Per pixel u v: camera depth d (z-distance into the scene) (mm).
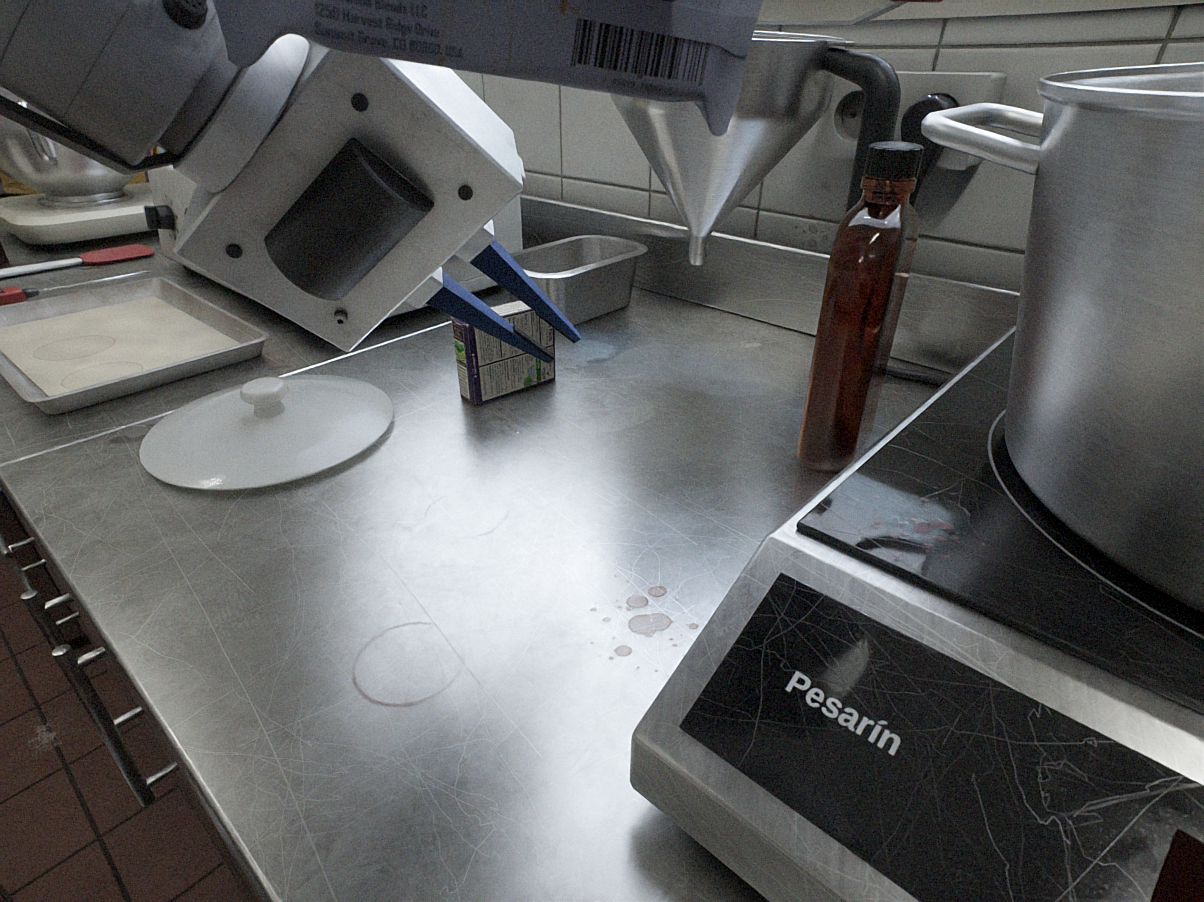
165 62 222
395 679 339
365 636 363
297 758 301
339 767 298
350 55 242
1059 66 528
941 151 551
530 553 421
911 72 573
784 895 228
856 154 480
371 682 337
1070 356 251
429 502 467
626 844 269
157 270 935
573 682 337
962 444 338
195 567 410
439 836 272
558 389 615
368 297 320
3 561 1813
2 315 747
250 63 186
